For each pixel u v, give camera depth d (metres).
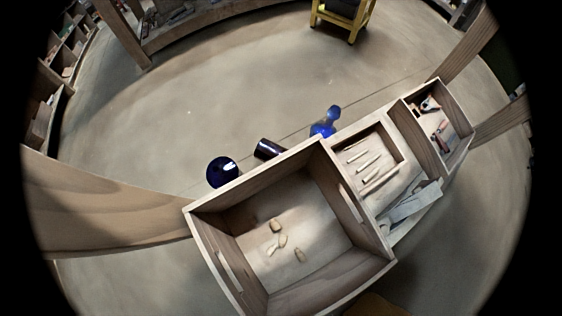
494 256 0.425
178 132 0.748
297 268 0.412
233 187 0.297
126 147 0.732
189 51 0.943
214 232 0.340
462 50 0.356
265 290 0.386
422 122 0.550
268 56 0.888
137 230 0.163
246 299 0.264
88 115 0.836
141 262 0.548
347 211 0.355
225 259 0.307
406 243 0.561
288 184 0.489
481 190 0.597
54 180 0.069
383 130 0.504
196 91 0.822
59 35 0.695
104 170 0.691
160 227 0.214
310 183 0.489
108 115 0.814
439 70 0.514
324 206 0.466
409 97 0.517
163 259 0.561
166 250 0.575
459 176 0.639
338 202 0.383
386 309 0.367
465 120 0.466
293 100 0.786
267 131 0.737
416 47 0.976
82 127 0.804
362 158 0.509
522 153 0.645
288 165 0.375
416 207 0.385
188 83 0.845
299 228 0.449
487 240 0.483
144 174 0.683
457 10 1.031
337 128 0.736
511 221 0.471
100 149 0.735
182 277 0.540
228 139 0.729
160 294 0.502
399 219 0.418
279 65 0.862
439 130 0.517
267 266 0.416
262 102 0.785
